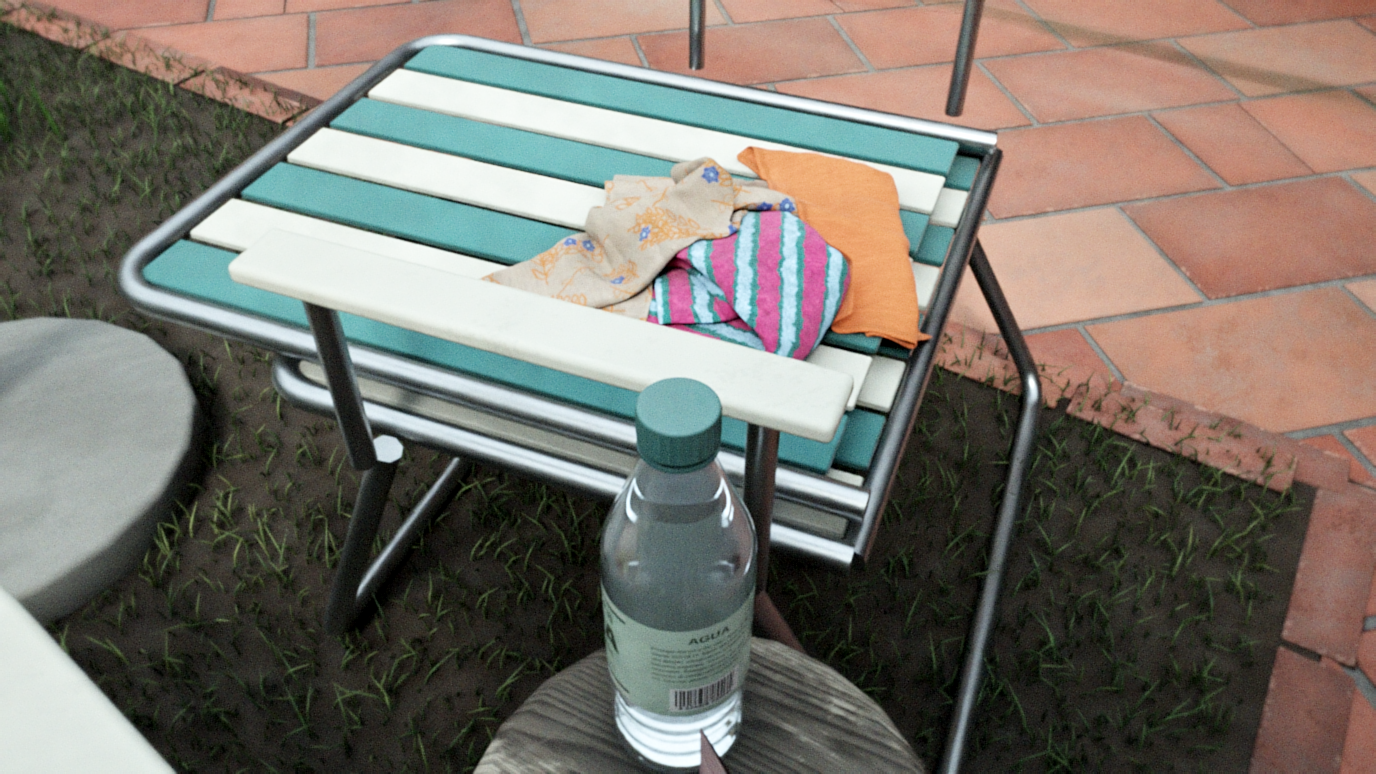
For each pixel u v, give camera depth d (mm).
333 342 634
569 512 1080
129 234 1446
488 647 970
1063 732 909
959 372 1237
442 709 924
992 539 1042
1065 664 958
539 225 882
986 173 980
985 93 1740
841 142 981
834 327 782
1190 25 1930
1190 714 918
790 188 914
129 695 934
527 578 1027
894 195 898
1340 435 1173
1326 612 997
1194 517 1084
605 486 700
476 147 974
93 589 1004
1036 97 1731
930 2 2002
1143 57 1836
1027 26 1926
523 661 960
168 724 914
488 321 561
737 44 1870
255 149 1609
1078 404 1196
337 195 915
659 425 386
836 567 659
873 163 1004
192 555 1047
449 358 761
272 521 1078
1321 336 1292
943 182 934
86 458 1045
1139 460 1142
